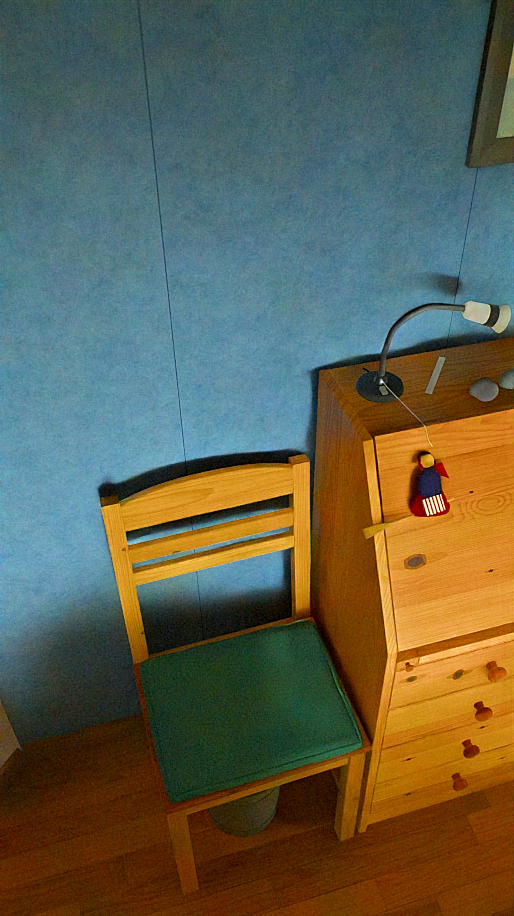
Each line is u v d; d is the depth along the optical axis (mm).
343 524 1428
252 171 1143
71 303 1195
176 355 1310
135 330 1257
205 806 1470
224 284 1249
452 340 1462
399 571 1298
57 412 1316
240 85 1061
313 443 1532
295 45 1048
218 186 1142
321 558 1633
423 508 1243
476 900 1675
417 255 1318
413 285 1356
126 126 1053
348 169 1183
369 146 1169
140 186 1110
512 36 1108
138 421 1376
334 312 1345
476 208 1292
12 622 1616
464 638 1388
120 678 1847
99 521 1503
